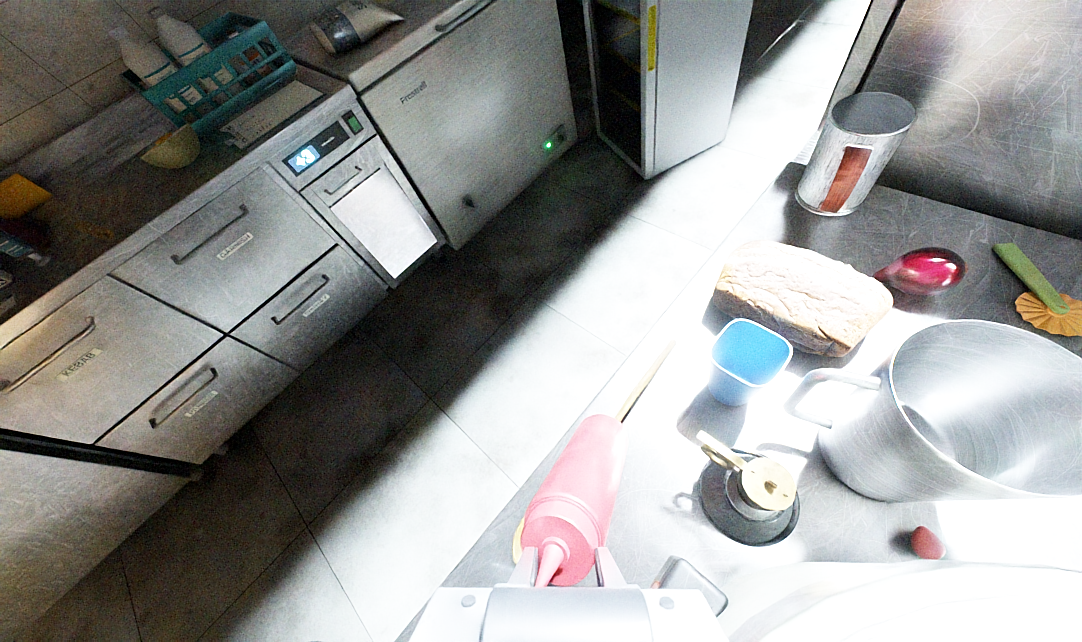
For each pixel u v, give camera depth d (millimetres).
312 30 1206
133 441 1201
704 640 132
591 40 1677
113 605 1354
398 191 1439
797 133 1802
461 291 1753
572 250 1734
